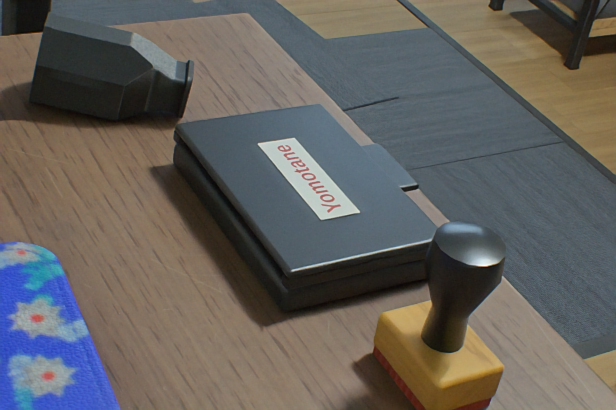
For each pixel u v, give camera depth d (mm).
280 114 459
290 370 368
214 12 2552
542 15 2858
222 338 375
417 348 359
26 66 495
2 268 381
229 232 414
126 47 459
